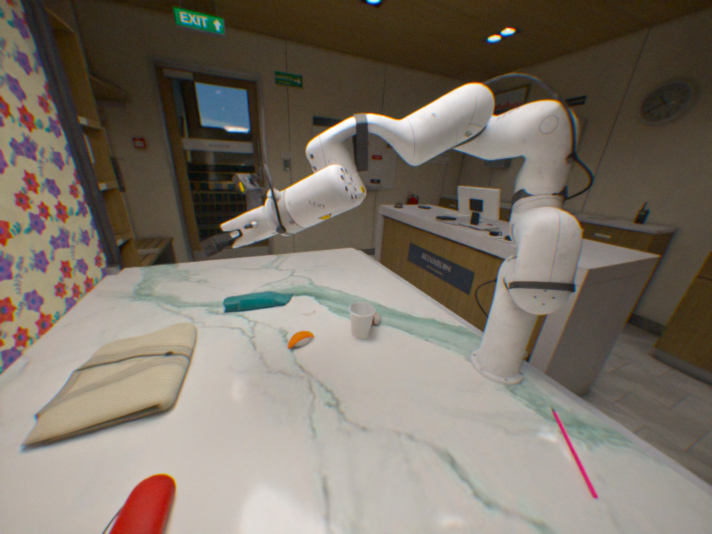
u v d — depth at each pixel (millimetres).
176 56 2359
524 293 481
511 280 517
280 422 500
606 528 369
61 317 785
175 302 902
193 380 586
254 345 708
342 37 2526
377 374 629
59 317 776
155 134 2499
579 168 2635
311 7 2070
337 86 2960
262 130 2823
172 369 553
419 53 2790
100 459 424
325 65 2839
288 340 735
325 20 2245
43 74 837
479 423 517
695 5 1815
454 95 426
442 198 3997
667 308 2170
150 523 324
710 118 1873
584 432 508
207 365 631
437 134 430
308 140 3049
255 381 591
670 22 1994
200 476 408
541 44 2470
